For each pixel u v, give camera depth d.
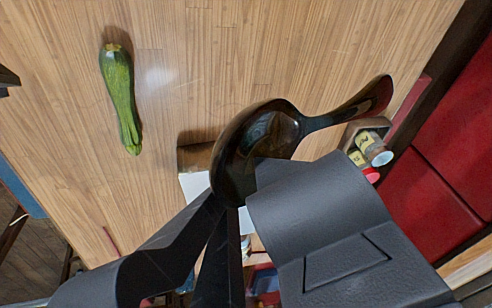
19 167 0.438
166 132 0.450
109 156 0.461
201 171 0.436
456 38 0.773
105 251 0.679
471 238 0.801
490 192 0.709
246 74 0.404
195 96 0.412
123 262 0.053
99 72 0.355
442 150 0.834
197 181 0.450
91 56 0.339
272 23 0.357
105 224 0.597
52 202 0.512
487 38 0.690
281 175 0.073
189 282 2.795
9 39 0.307
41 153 0.427
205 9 0.328
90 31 0.319
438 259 0.891
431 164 0.878
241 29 0.355
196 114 0.437
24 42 0.312
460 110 0.771
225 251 0.093
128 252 0.706
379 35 0.404
